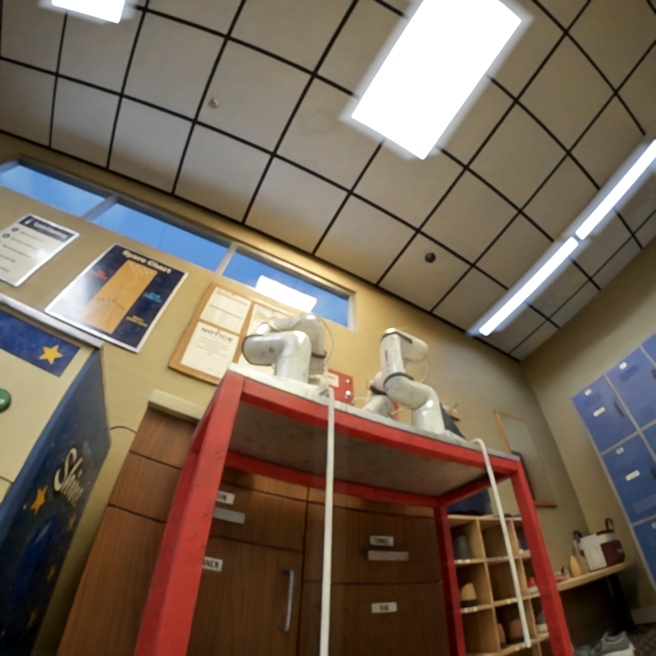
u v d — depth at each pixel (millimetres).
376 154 1970
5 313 493
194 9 1325
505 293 2649
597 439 1789
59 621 503
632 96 1398
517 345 3109
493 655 630
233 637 433
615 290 2386
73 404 502
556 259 2256
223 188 2158
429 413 830
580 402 2042
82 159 1944
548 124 1670
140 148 1925
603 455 1695
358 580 624
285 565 587
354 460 651
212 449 363
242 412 538
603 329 2409
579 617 1174
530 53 1383
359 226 2336
